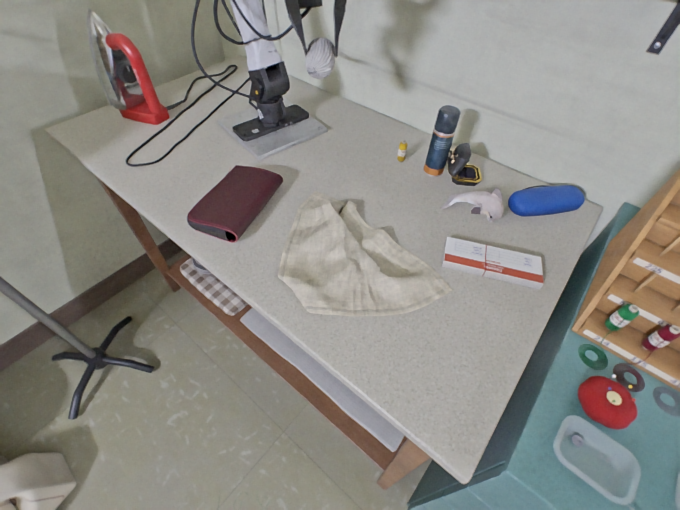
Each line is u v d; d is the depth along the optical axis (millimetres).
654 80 591
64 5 893
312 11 944
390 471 823
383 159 840
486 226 701
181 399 1192
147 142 861
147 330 1353
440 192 766
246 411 1171
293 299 582
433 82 843
